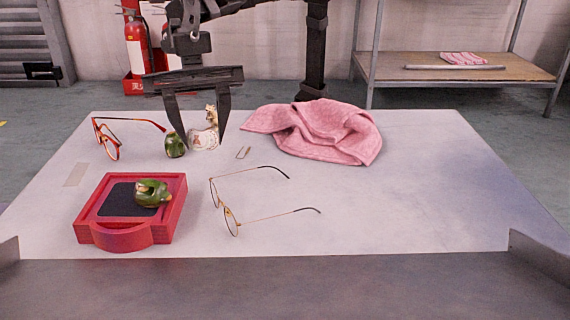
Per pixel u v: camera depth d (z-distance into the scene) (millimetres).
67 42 2549
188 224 560
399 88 2621
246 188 634
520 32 2621
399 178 663
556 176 1759
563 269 404
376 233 548
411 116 865
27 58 2497
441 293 392
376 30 1980
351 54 2590
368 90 2145
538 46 2674
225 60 2651
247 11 2494
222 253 513
